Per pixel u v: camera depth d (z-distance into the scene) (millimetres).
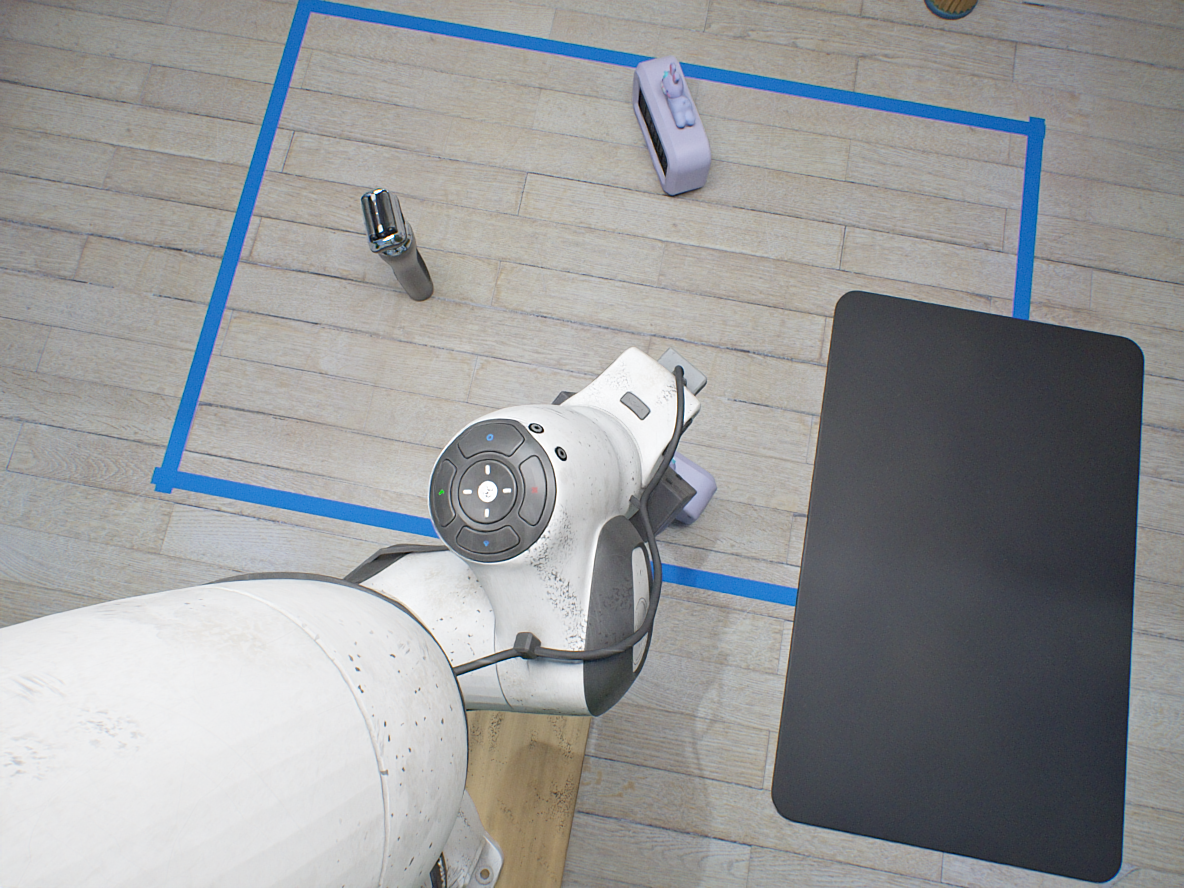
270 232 844
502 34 895
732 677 749
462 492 371
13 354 816
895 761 729
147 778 133
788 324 823
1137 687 747
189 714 146
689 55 890
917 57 889
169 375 811
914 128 870
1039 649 750
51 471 790
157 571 769
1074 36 895
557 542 368
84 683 139
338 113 874
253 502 783
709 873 713
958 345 813
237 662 164
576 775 716
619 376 500
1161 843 718
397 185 856
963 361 810
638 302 828
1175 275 834
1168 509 782
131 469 790
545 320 824
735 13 901
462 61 888
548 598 380
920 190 855
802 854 716
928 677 744
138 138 868
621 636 399
